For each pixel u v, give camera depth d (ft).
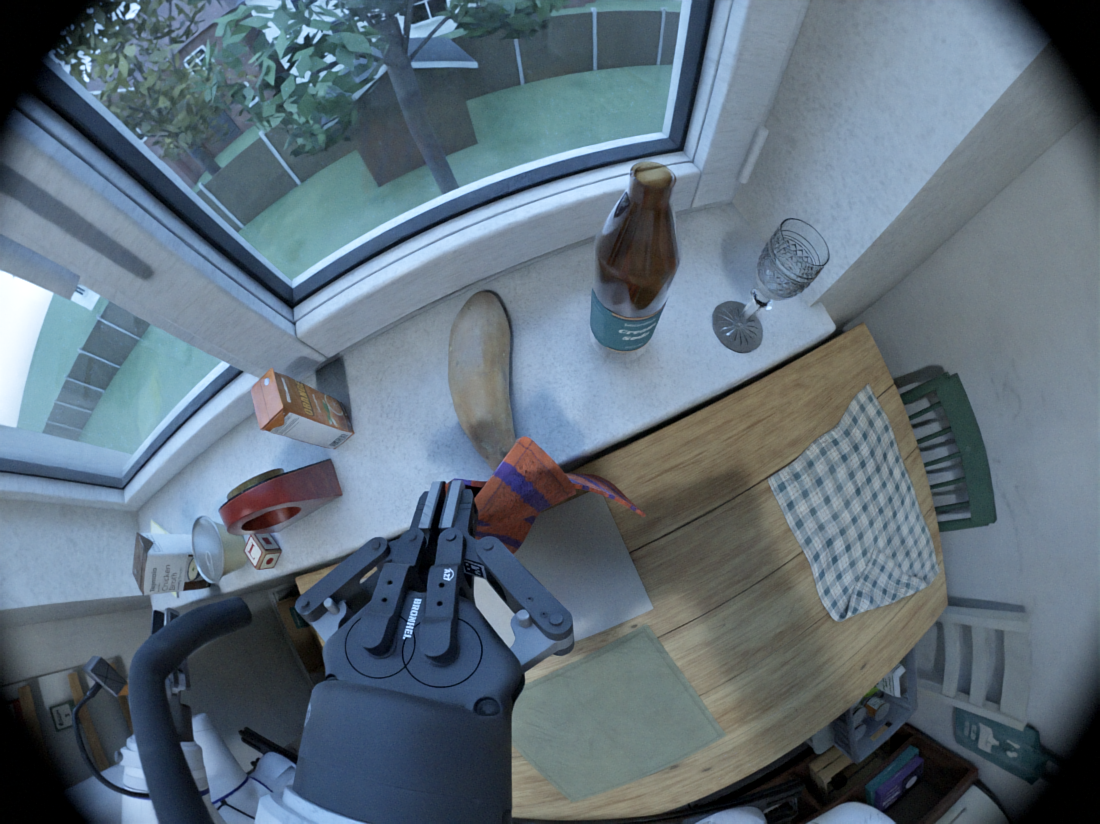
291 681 3.073
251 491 0.787
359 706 0.230
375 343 1.260
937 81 0.221
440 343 1.239
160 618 0.698
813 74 0.531
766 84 0.609
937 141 0.325
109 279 0.310
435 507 0.590
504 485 0.729
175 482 1.207
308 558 1.094
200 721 0.913
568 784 1.426
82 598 0.532
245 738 1.353
